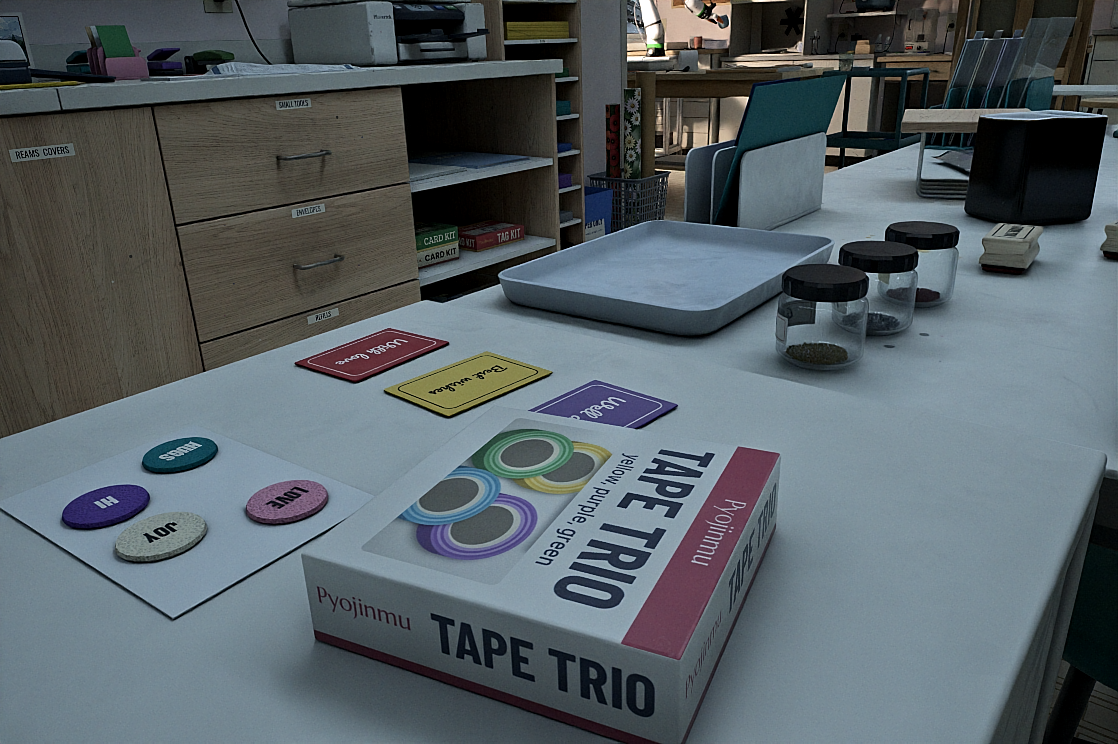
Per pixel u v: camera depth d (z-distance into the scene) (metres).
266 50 2.344
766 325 0.557
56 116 1.403
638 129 3.383
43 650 0.243
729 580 0.225
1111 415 0.411
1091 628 0.710
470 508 0.251
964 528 0.286
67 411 1.514
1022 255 0.640
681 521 0.240
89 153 1.455
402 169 2.002
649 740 0.199
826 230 0.821
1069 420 0.407
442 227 2.314
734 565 0.229
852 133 4.775
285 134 1.742
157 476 0.340
